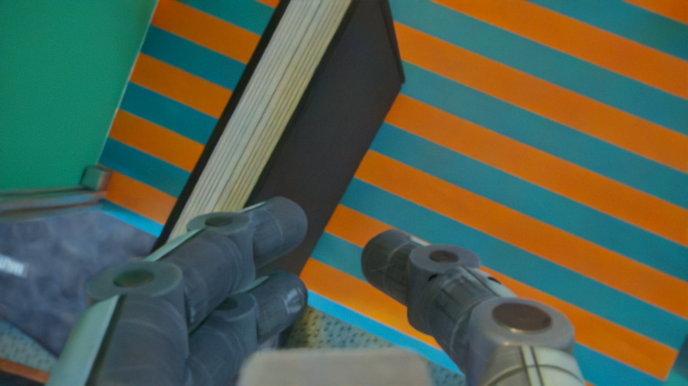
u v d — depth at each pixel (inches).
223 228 5.42
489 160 19.85
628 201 19.37
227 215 5.76
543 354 4.09
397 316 20.47
